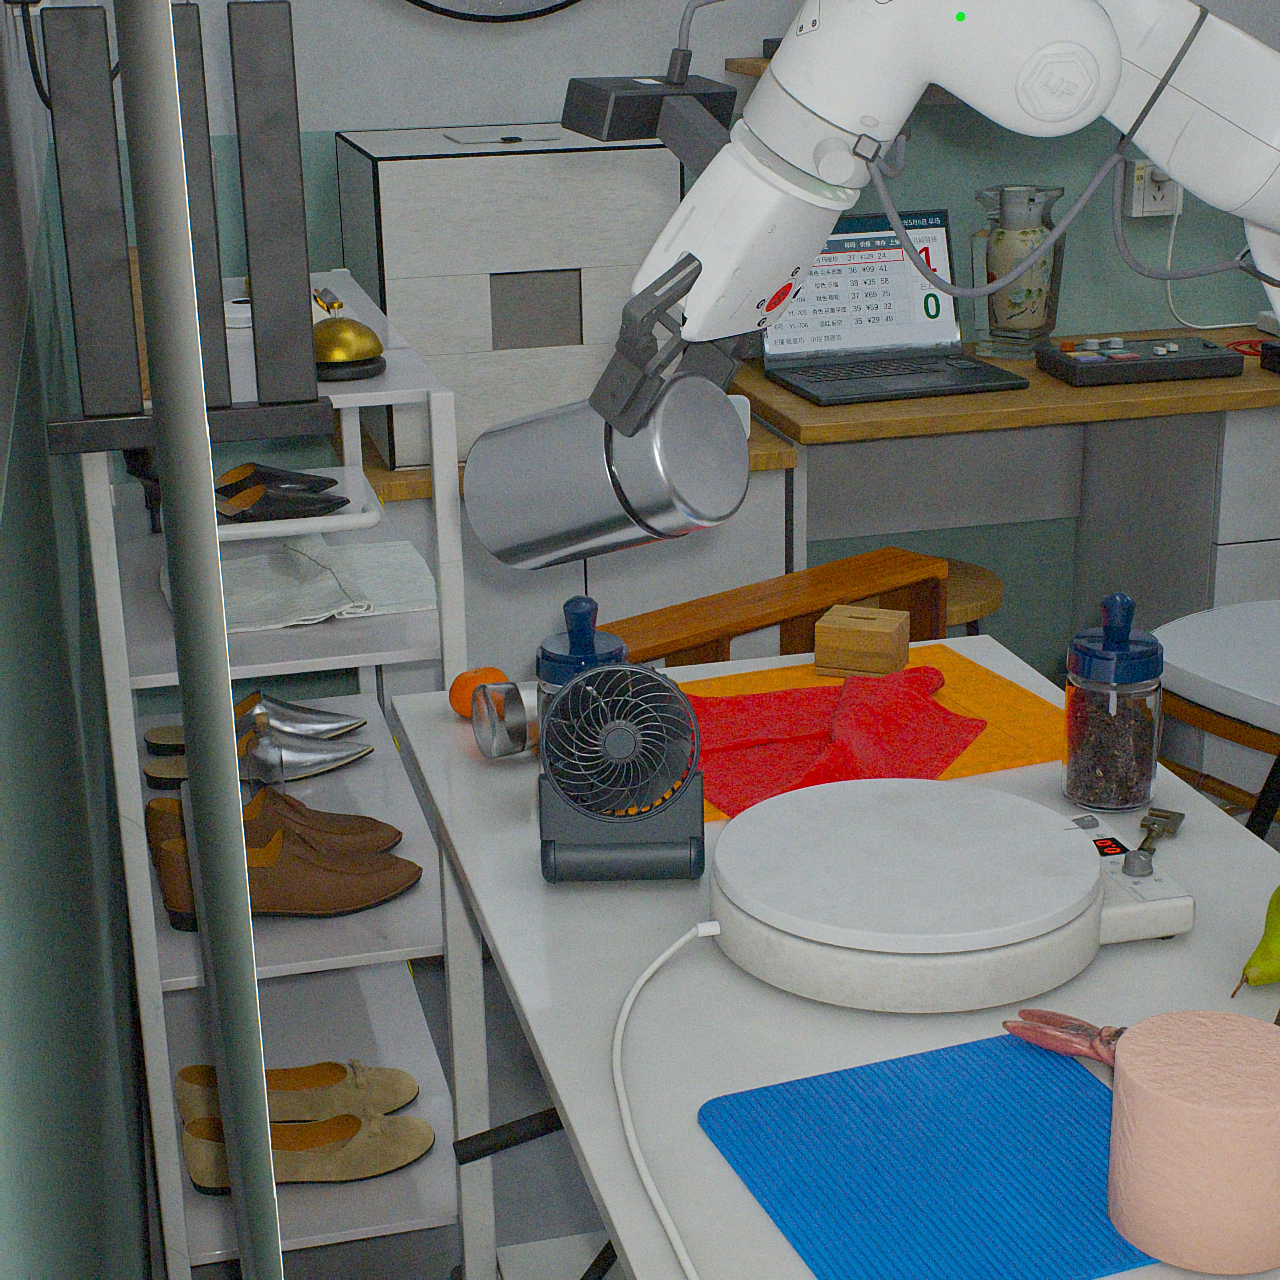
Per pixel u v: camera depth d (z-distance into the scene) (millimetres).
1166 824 1523
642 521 1172
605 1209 1101
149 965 1942
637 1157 1130
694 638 2471
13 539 1081
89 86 1666
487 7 3005
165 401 1200
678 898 1445
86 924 1520
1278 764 1941
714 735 1703
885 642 1824
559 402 2776
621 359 1134
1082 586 3509
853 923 1281
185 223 652
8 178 1493
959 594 3096
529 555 1232
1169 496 3185
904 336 3181
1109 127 3317
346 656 1923
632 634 2472
